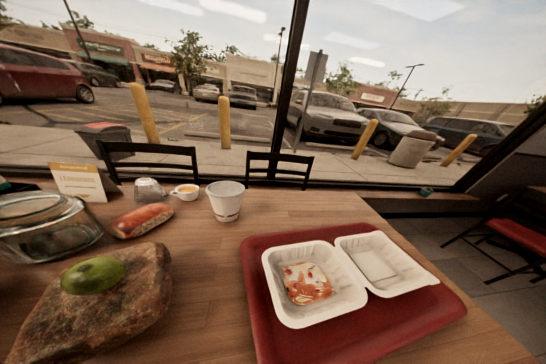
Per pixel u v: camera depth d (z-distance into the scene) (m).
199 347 0.242
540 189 1.310
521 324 0.979
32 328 0.183
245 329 0.268
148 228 0.411
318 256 0.409
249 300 0.290
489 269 1.339
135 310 0.197
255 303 0.287
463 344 0.292
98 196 0.474
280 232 0.451
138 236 0.397
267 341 0.248
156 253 0.274
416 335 0.278
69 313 0.195
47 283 0.286
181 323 0.263
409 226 1.726
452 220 1.963
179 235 0.417
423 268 0.384
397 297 0.349
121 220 0.374
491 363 0.273
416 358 0.265
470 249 1.531
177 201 0.537
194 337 0.251
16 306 0.254
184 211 0.499
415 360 0.263
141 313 0.198
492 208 2.050
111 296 0.211
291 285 0.336
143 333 0.247
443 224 1.855
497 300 1.099
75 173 0.440
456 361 0.269
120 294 0.213
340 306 0.283
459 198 1.570
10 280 0.282
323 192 0.738
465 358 0.274
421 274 0.374
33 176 0.943
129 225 0.373
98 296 0.212
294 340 0.262
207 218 0.486
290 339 0.263
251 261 0.365
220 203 0.418
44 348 0.169
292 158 1.006
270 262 0.357
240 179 1.209
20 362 0.160
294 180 1.321
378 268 0.403
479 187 1.698
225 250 0.396
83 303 0.205
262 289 0.324
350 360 0.239
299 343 0.260
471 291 1.132
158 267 0.251
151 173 1.094
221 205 0.424
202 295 0.303
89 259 0.203
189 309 0.281
